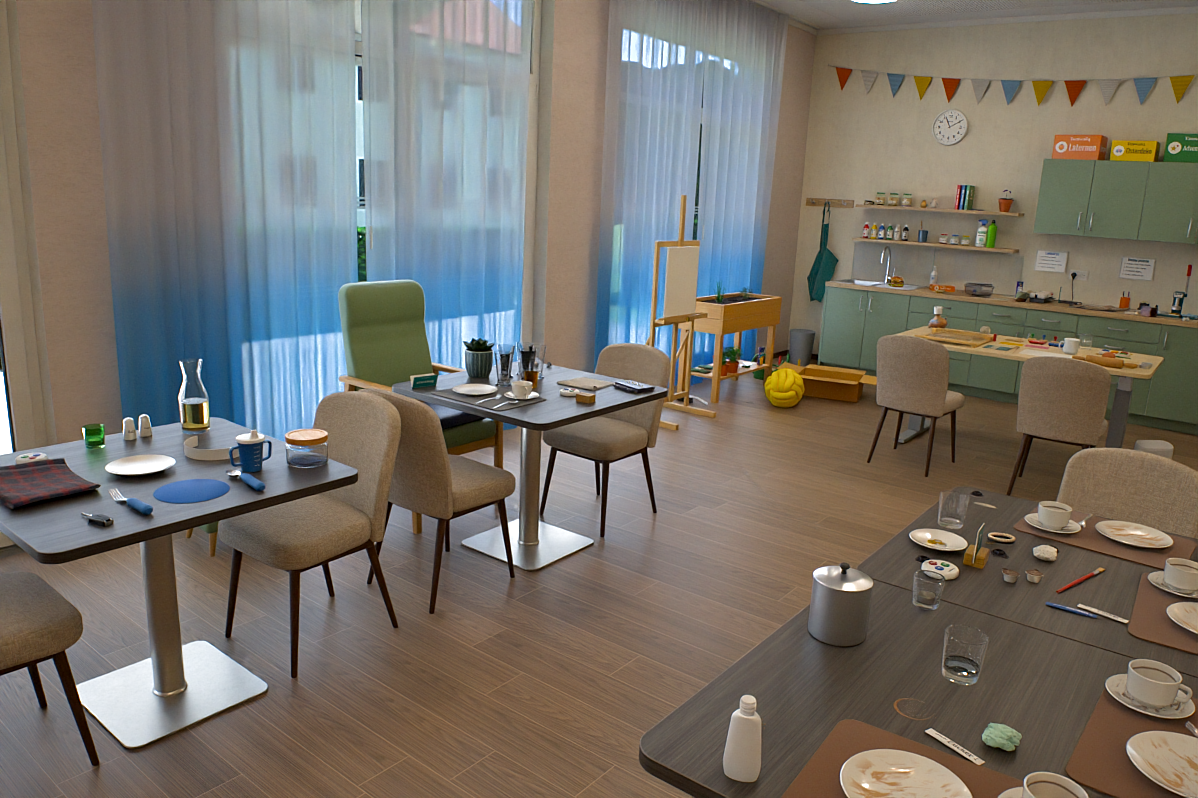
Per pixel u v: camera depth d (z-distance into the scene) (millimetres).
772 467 5343
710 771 1316
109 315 3773
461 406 3497
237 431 2980
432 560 3800
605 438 4119
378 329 4350
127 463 2568
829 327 8300
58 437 3693
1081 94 7167
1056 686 1586
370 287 4299
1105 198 6906
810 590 3666
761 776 1308
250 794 2282
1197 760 1356
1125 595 1982
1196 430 6596
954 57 7748
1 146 3401
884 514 4609
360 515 3032
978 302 7396
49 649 2184
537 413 3403
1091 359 5143
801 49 8330
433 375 3765
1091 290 7366
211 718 2600
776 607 3500
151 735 2484
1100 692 1569
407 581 3586
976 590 1984
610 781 2411
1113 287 7256
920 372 5199
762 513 4550
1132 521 2798
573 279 6251
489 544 3973
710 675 2977
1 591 2337
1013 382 7332
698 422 6336
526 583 3620
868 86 8243
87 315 3699
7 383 3600
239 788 2303
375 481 3014
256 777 2350
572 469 5137
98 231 3671
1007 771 1337
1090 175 6946
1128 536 2327
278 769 2389
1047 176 7147
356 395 3155
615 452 4064
